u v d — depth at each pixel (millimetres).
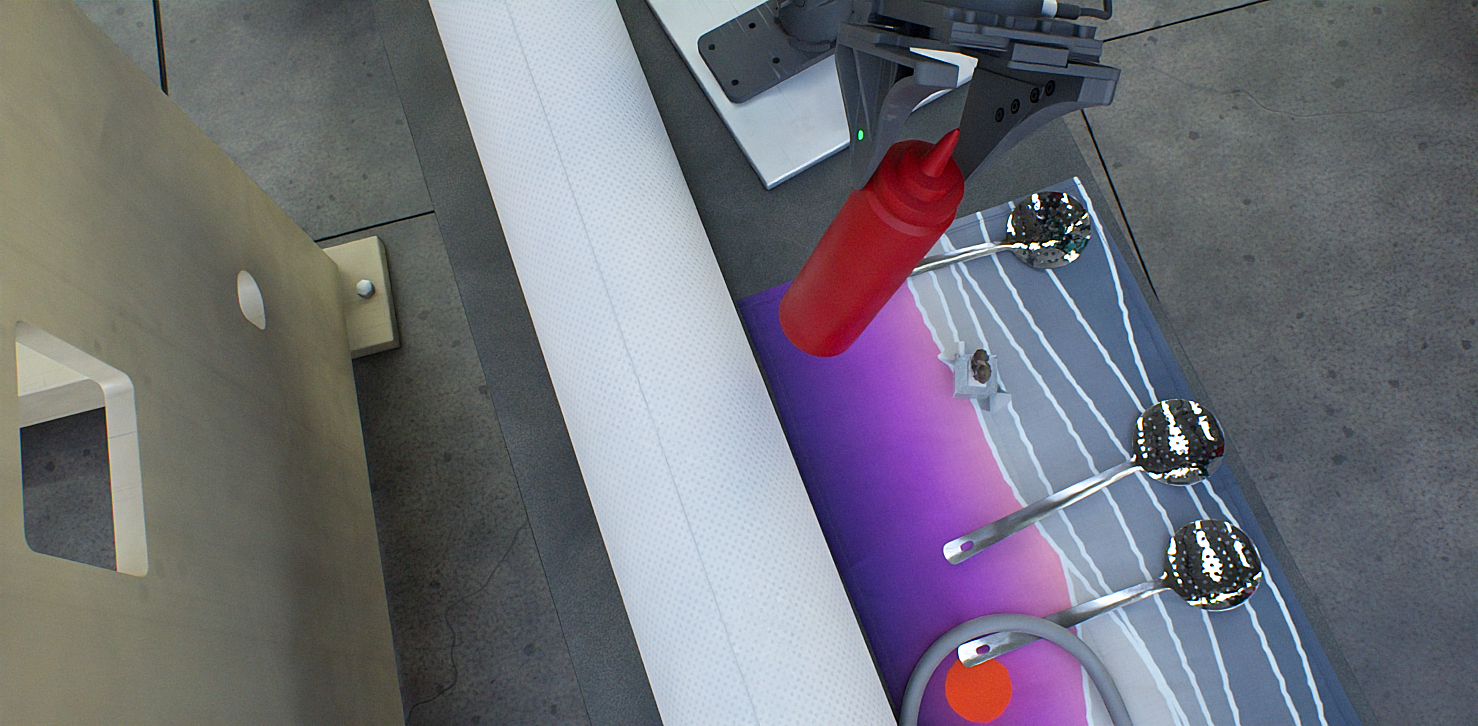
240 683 1012
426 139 998
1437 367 1483
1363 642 1384
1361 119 1598
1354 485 1443
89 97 1011
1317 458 1457
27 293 842
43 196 897
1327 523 1431
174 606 935
